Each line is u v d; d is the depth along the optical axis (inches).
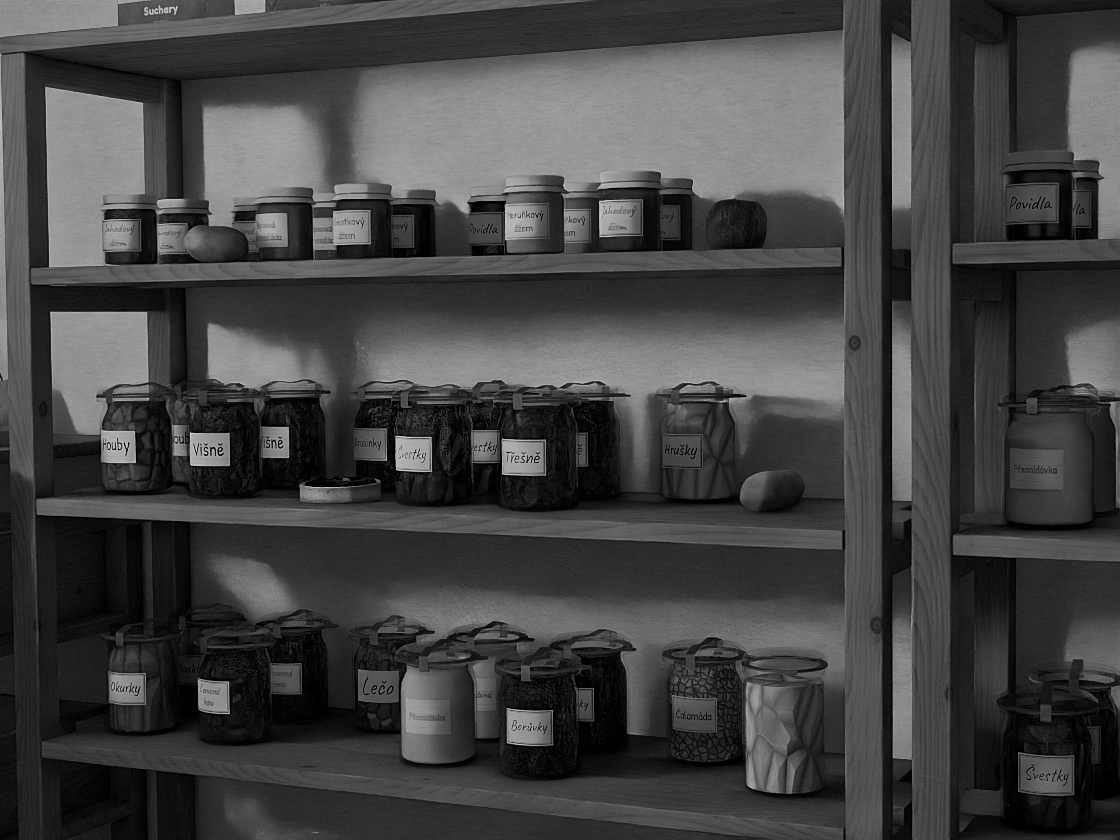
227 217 106.63
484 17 85.98
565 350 98.09
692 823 81.72
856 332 77.60
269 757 92.81
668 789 85.71
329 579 104.88
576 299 97.69
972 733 89.95
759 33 91.61
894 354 90.70
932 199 76.00
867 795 78.32
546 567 99.14
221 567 107.93
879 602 77.72
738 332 94.01
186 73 104.13
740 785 86.32
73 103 110.86
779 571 93.68
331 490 91.86
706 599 95.40
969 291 80.32
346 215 91.18
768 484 84.82
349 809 105.03
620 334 96.73
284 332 105.38
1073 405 76.58
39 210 96.40
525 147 98.52
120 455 96.98
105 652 111.75
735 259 79.68
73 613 106.96
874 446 77.50
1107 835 77.41
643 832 97.49
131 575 109.04
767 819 80.40
